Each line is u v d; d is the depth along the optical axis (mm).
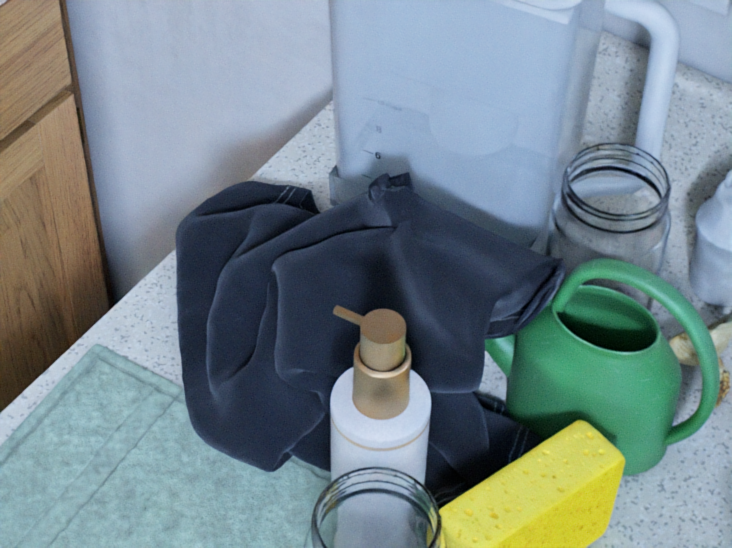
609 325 982
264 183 1150
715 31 1053
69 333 1815
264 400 974
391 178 976
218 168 1568
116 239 1800
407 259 942
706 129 1085
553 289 910
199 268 1088
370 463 839
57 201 1666
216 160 1562
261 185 1147
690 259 1093
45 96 1567
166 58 1510
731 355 1031
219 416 985
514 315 941
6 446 1014
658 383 915
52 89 1572
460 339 930
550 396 945
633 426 930
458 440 951
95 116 1663
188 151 1585
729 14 1037
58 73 1568
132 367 1054
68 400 1037
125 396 1036
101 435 1015
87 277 1782
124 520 968
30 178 1622
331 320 972
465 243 956
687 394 1011
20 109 1543
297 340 972
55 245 1705
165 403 1030
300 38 1357
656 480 965
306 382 987
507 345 989
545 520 869
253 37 1400
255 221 1086
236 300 1028
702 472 967
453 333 931
